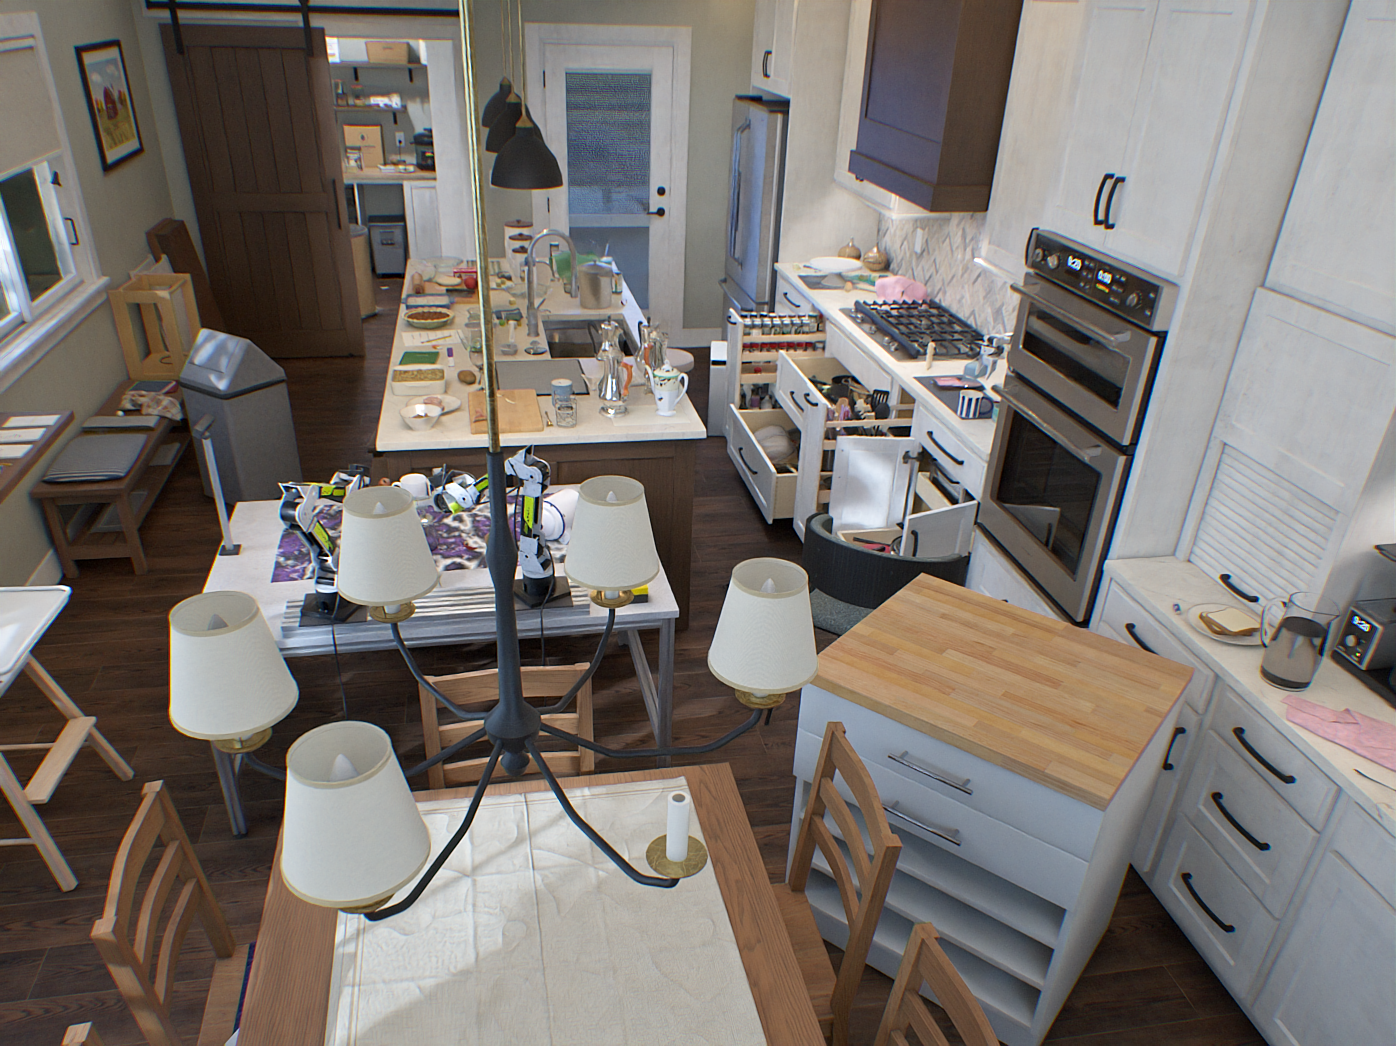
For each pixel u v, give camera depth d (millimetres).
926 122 4437
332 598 3004
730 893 2170
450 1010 1893
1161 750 2667
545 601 3082
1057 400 3404
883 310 5462
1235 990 2753
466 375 4358
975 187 4375
